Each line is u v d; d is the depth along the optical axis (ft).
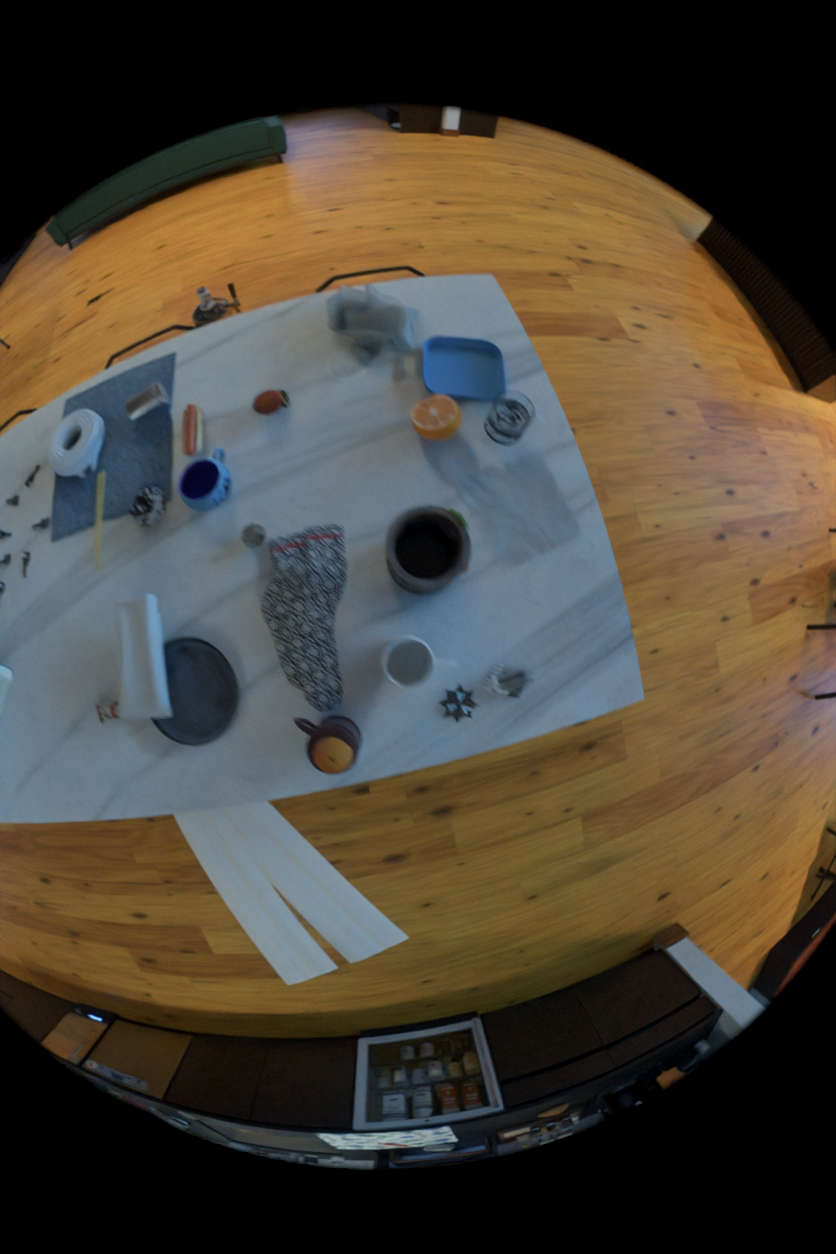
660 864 5.612
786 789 5.631
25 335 5.888
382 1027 5.531
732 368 5.856
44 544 2.912
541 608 2.898
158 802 2.861
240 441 2.929
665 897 5.592
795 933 5.125
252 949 5.579
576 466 2.926
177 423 2.934
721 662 5.697
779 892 5.556
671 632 5.709
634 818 5.637
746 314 5.932
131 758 2.869
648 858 5.617
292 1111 3.260
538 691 2.884
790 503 5.778
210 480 2.901
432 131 5.970
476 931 5.593
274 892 5.592
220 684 2.857
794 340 5.027
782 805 5.622
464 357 2.942
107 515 2.902
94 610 2.897
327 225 5.914
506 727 2.878
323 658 2.845
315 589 2.851
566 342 5.832
